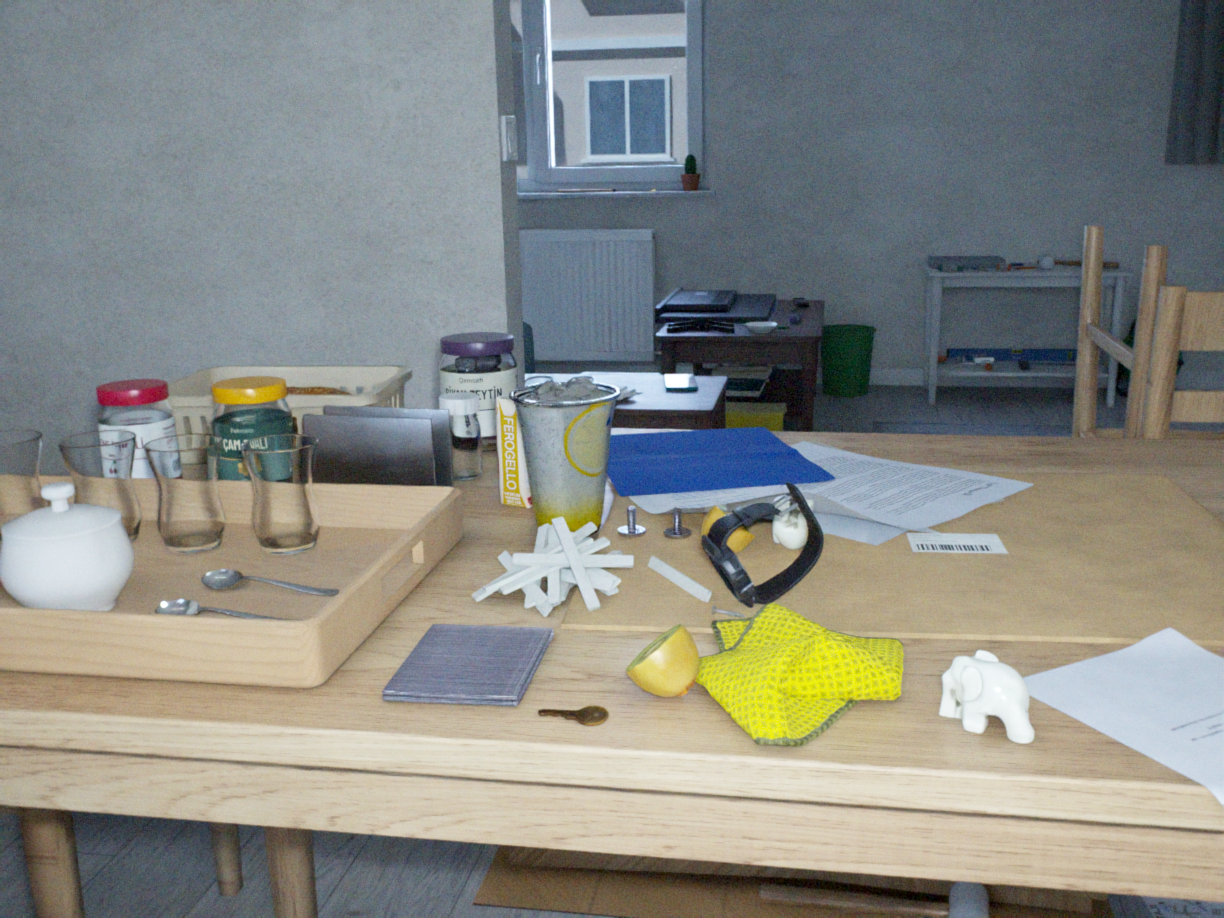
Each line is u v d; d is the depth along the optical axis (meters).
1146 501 1.111
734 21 5.279
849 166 5.352
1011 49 5.120
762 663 0.704
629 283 5.519
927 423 4.769
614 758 0.681
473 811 0.765
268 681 0.765
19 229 2.436
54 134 2.371
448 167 2.256
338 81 2.250
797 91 5.308
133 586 0.937
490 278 2.297
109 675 0.785
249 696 0.756
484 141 2.232
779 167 5.404
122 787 0.806
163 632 0.769
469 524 1.096
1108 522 1.052
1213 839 0.687
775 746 0.680
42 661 0.790
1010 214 5.289
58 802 0.819
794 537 0.978
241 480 1.175
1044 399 5.187
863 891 1.789
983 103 5.193
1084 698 0.729
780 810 0.728
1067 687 0.744
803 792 0.666
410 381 2.377
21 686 0.777
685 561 0.975
